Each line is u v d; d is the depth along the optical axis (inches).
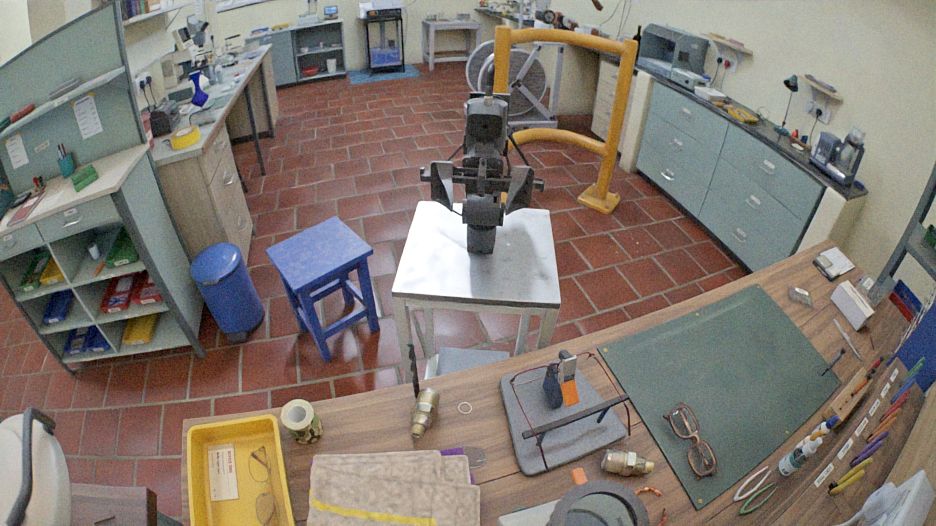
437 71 194.95
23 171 36.24
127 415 47.24
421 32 199.54
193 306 59.15
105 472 37.94
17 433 5.50
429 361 53.38
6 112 28.78
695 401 22.69
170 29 74.06
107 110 40.37
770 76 72.34
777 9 62.32
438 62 211.54
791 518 13.02
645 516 12.41
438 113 145.19
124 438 43.83
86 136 40.58
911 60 33.22
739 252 79.96
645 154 106.38
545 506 16.64
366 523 16.08
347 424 21.77
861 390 19.83
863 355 23.92
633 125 106.90
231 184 70.31
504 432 21.87
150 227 46.81
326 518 15.96
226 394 54.55
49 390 45.27
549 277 31.23
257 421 19.70
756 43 72.71
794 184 61.58
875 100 45.95
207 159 56.63
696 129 85.37
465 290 29.94
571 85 142.50
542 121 126.55
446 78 184.17
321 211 94.14
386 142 124.48
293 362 60.84
